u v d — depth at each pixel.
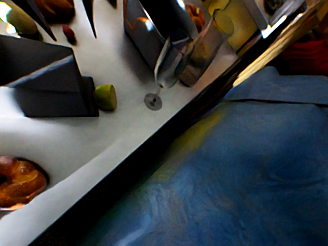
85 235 0.556
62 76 0.240
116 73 0.397
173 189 0.317
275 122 0.365
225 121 0.433
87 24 0.381
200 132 0.527
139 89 0.422
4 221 0.261
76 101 0.275
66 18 0.359
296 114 0.358
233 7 0.677
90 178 0.332
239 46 0.771
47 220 0.288
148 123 0.419
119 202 0.637
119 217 0.378
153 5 0.406
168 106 0.460
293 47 1.370
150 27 0.327
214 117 0.579
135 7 0.339
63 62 0.244
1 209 0.245
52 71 0.235
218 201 0.311
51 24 0.342
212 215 0.292
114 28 0.414
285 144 0.323
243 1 0.640
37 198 0.286
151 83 0.444
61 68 0.241
